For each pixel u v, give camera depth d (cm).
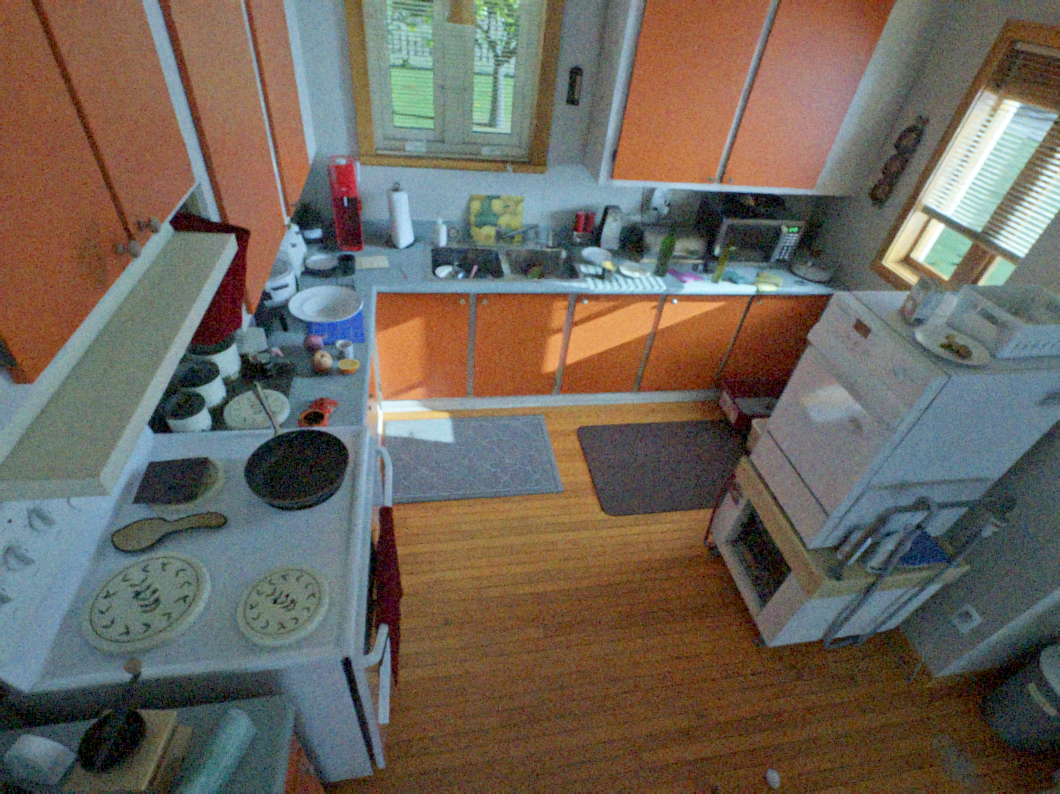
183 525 140.2
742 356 335.3
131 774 94.0
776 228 302.4
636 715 204.0
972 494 186.5
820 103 263.2
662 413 340.4
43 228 67.5
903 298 175.1
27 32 66.0
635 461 303.9
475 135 289.7
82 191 75.7
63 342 70.5
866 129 277.8
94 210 78.3
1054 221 171.3
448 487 276.9
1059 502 172.7
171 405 167.3
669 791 186.5
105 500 139.1
